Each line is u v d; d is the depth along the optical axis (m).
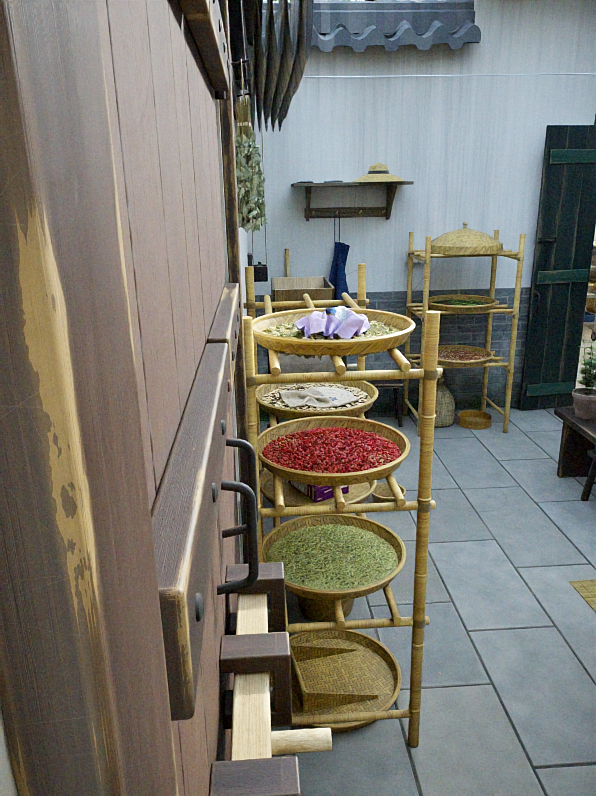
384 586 1.986
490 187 4.583
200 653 0.375
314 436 2.143
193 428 0.527
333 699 2.167
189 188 0.709
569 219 4.606
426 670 2.344
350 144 4.428
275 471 1.871
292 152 4.418
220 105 1.320
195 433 0.516
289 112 4.339
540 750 2.007
